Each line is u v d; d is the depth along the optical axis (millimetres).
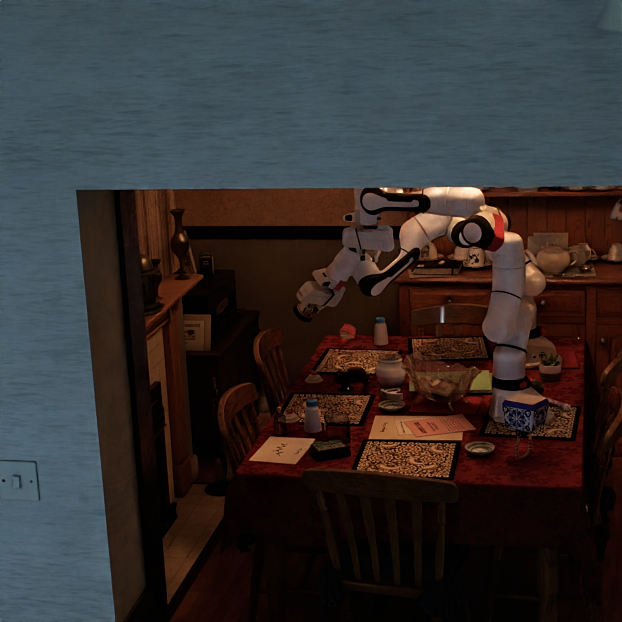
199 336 6125
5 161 2516
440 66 2301
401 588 4050
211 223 6731
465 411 4628
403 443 4360
